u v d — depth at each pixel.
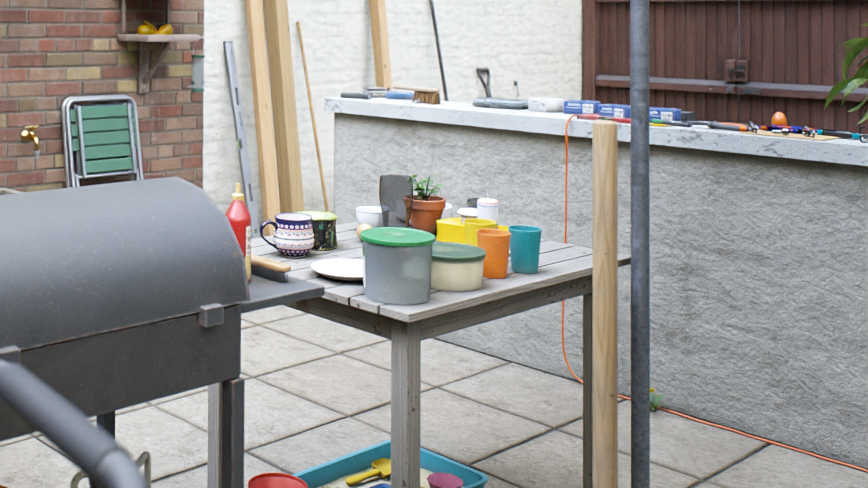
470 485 2.709
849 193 3.079
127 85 5.620
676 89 7.745
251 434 3.249
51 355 1.586
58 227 1.696
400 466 2.115
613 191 1.643
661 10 7.894
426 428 3.307
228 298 1.802
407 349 2.108
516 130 3.968
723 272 3.356
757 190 3.279
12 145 5.186
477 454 3.111
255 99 5.984
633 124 2.523
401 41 7.010
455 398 3.572
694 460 3.080
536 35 7.978
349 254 2.570
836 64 6.955
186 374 1.746
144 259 1.729
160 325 1.714
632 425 2.514
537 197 3.890
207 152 5.961
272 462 3.046
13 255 1.606
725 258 3.354
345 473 2.870
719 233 3.367
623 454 3.119
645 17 2.515
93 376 1.633
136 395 1.683
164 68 5.775
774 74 7.260
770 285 3.243
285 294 1.932
